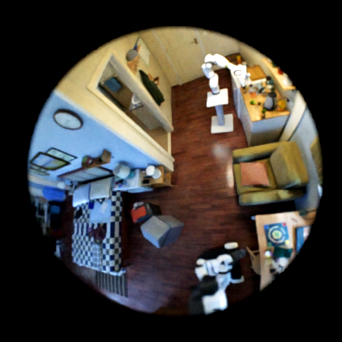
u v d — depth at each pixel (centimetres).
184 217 247.5
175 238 227.2
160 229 181.8
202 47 264.2
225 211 221.3
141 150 189.0
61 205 449.5
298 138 139.9
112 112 143.2
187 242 231.1
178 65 311.2
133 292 239.3
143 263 251.7
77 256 259.9
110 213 253.1
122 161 226.2
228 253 182.9
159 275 231.4
